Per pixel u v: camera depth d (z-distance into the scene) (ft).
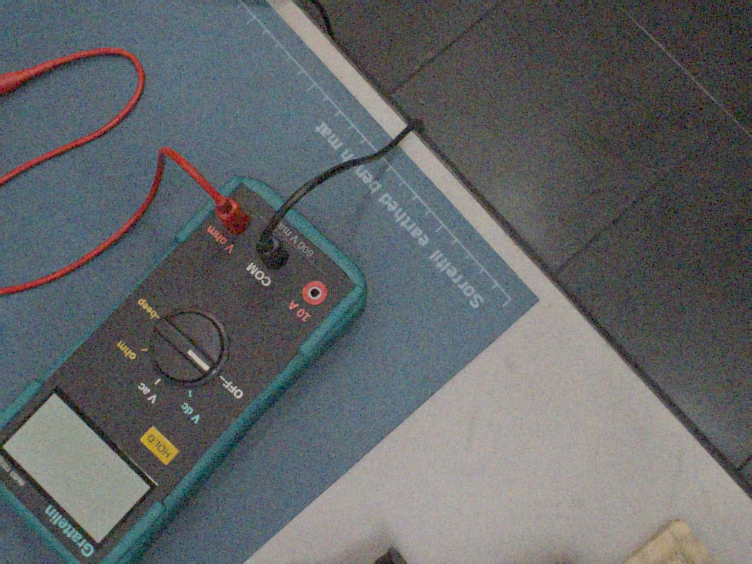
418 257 1.168
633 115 4.337
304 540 1.098
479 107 4.346
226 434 1.006
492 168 4.279
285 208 0.883
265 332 1.021
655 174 4.272
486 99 4.355
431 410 1.132
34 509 0.979
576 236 4.206
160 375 1.003
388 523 1.102
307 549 1.095
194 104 1.214
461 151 4.297
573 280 4.161
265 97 1.216
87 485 0.982
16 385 1.132
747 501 1.108
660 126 4.325
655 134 4.316
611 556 1.094
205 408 1.003
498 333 1.146
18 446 0.991
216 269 1.037
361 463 1.118
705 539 1.098
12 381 1.133
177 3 1.246
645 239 4.203
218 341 1.002
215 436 0.996
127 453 0.992
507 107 4.346
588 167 4.280
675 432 1.126
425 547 1.096
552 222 4.221
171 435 0.996
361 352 1.141
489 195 4.250
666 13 4.454
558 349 1.149
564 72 4.385
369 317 1.151
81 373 1.011
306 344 1.012
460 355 1.140
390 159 1.197
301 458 1.113
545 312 1.159
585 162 4.285
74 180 1.191
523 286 1.160
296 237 1.045
